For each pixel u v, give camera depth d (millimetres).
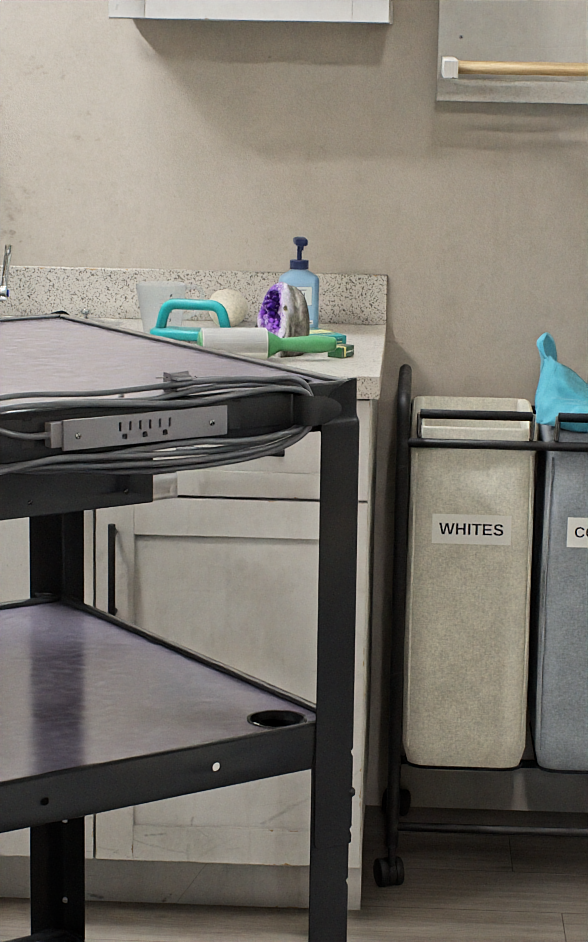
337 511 2479
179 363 2605
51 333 2837
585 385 3766
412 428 3757
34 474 2316
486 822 4197
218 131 4047
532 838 4118
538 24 3970
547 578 3781
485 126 4023
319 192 4060
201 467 2360
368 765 4263
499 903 3810
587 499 3745
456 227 4060
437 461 3746
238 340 3588
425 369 4112
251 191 4065
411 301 4089
